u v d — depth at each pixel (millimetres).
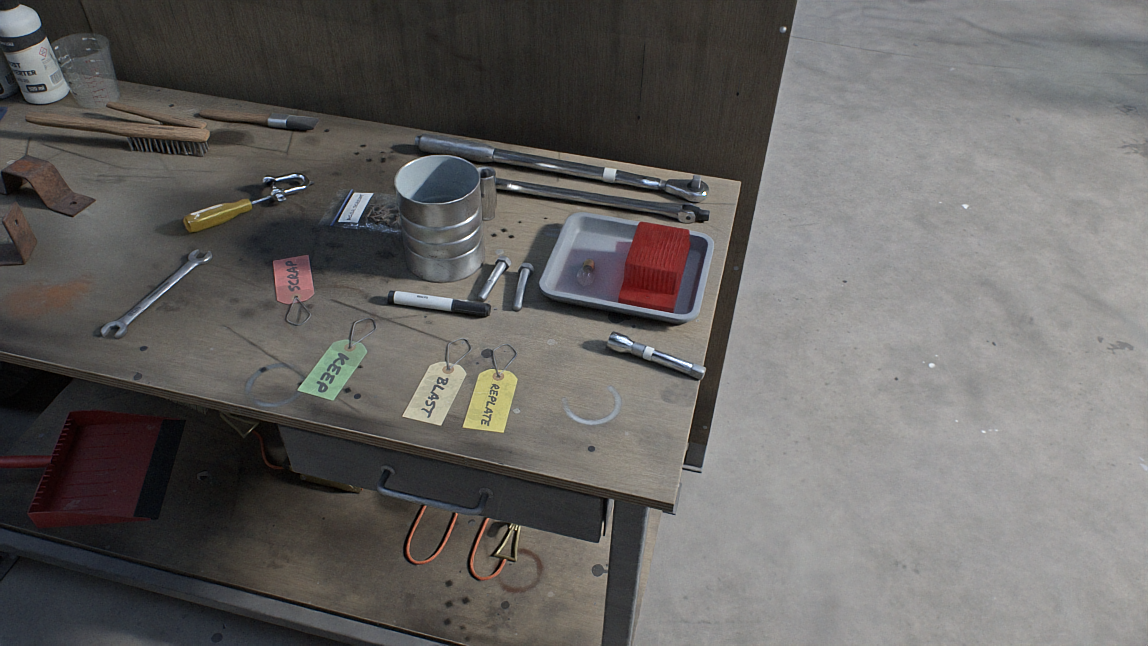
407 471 1093
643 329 1130
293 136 1435
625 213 1306
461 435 999
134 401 1851
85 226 1254
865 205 2683
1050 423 2074
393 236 1255
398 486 1122
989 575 1780
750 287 2398
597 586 1568
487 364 1079
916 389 2142
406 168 1156
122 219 1268
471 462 983
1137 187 2786
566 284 1184
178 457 1749
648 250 1240
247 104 1504
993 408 2103
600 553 1616
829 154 2882
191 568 1574
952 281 2436
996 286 2425
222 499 1681
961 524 1866
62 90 1494
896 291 2400
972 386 2153
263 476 1721
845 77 3258
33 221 1260
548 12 1294
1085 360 2227
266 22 1429
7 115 1461
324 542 1619
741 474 1947
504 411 1025
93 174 1346
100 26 1519
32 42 1419
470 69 1393
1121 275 2472
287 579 1563
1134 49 3476
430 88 1436
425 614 1522
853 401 2109
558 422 1016
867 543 1827
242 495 1688
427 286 1180
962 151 2914
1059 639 1685
